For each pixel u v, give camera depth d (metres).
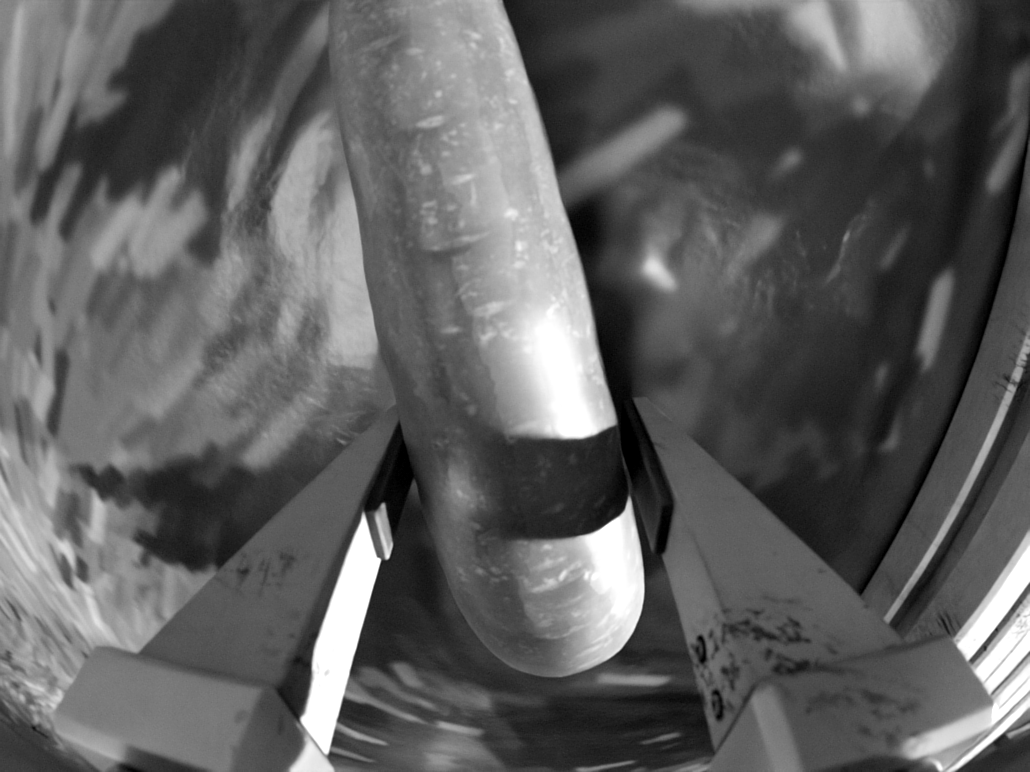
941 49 0.069
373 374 0.104
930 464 0.110
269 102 0.081
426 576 0.129
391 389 0.105
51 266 0.094
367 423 0.109
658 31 0.075
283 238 0.092
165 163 0.085
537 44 0.077
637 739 0.169
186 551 0.132
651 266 0.093
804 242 0.089
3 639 0.200
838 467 0.111
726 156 0.083
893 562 0.118
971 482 0.094
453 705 0.159
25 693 0.245
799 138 0.081
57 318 0.101
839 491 0.114
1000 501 0.082
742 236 0.089
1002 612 0.082
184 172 0.086
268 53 0.077
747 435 0.107
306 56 0.077
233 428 0.112
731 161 0.084
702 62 0.076
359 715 0.167
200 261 0.094
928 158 0.079
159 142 0.083
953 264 0.088
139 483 0.122
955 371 0.099
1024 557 0.074
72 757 0.320
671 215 0.089
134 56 0.075
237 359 0.104
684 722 0.163
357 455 0.078
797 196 0.085
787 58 0.075
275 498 0.120
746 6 0.071
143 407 0.111
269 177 0.087
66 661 0.190
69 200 0.088
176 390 0.108
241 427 0.111
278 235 0.092
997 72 0.068
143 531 0.131
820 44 0.073
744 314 0.096
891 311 0.094
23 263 0.094
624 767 0.182
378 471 0.076
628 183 0.087
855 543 0.122
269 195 0.089
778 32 0.073
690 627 0.057
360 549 0.065
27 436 0.119
